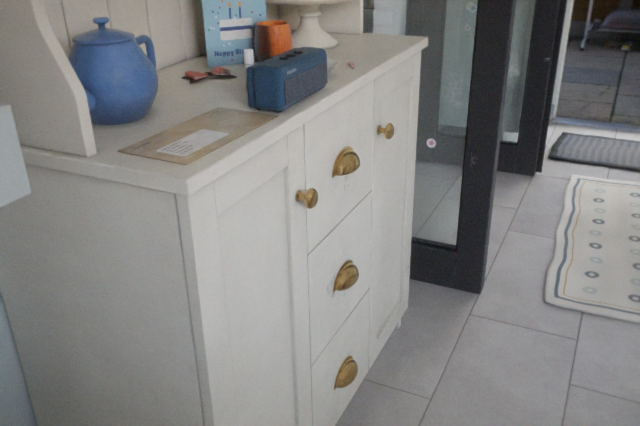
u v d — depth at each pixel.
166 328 0.871
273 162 0.938
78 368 1.005
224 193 0.831
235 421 0.972
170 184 0.746
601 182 2.760
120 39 0.888
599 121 3.539
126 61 0.891
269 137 0.889
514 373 1.667
